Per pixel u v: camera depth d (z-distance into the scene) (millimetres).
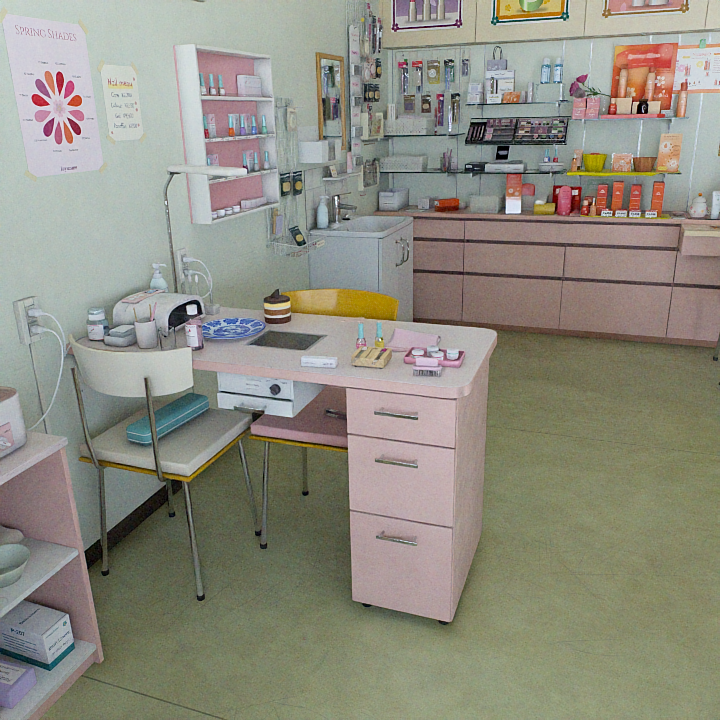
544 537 2319
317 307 2360
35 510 1714
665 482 2640
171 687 1744
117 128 2151
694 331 4087
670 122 3950
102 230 2135
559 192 4136
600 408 3305
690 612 1959
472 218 4366
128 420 2199
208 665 1811
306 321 2197
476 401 1937
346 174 3838
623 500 2526
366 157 4307
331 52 3647
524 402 3393
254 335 2069
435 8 4150
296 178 3295
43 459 1643
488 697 1691
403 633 1906
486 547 2273
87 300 2103
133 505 2415
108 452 1998
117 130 2152
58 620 1732
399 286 3820
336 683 1744
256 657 1834
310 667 1797
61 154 1945
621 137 4196
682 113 3893
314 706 1678
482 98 4296
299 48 3289
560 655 1816
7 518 1762
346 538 2339
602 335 4304
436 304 4589
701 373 3707
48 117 1889
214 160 2614
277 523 2435
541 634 1890
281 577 2150
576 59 4143
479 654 1826
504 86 4268
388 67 4535
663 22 3771
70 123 1966
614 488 2607
